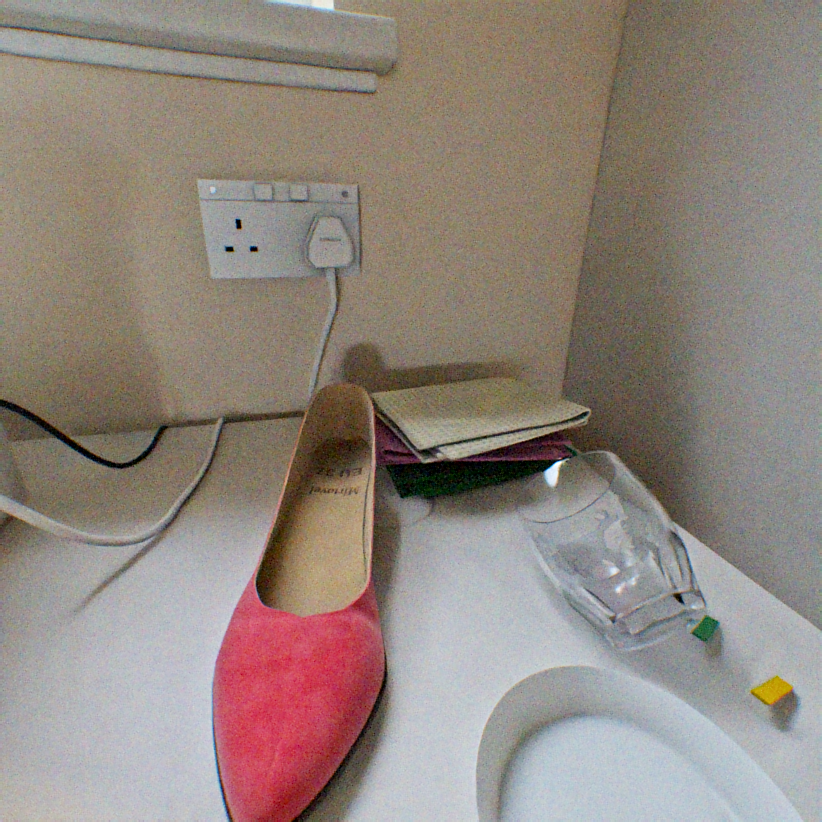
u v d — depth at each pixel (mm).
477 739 190
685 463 430
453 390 452
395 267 497
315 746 165
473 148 468
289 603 243
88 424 479
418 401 423
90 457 341
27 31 345
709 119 377
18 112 369
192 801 169
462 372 570
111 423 484
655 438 463
